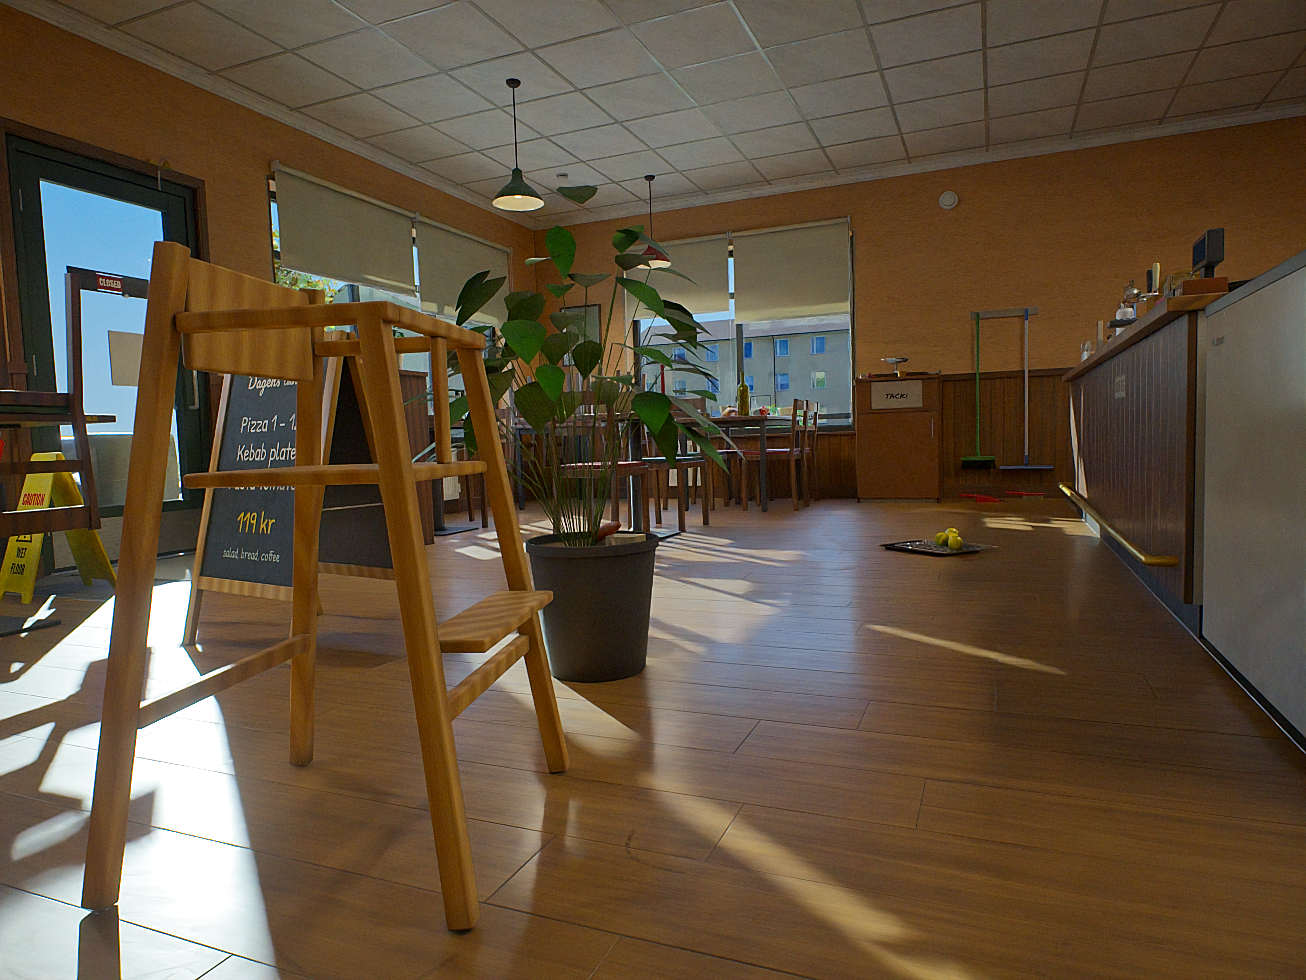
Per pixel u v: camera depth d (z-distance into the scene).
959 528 4.825
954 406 6.901
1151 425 2.633
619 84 5.136
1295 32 4.725
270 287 1.258
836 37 4.615
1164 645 2.156
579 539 2.007
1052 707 1.709
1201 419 2.141
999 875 1.074
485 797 1.361
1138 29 4.634
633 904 1.034
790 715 1.711
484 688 1.184
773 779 1.396
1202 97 5.637
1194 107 5.812
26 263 3.991
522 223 8.118
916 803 1.289
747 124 5.863
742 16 4.348
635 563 1.973
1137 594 2.808
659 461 5.113
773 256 7.371
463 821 1.001
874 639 2.314
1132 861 1.098
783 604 2.829
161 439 1.055
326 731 1.704
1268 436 1.578
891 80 5.205
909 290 6.973
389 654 2.319
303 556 1.446
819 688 1.886
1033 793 1.311
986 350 6.774
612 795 1.354
